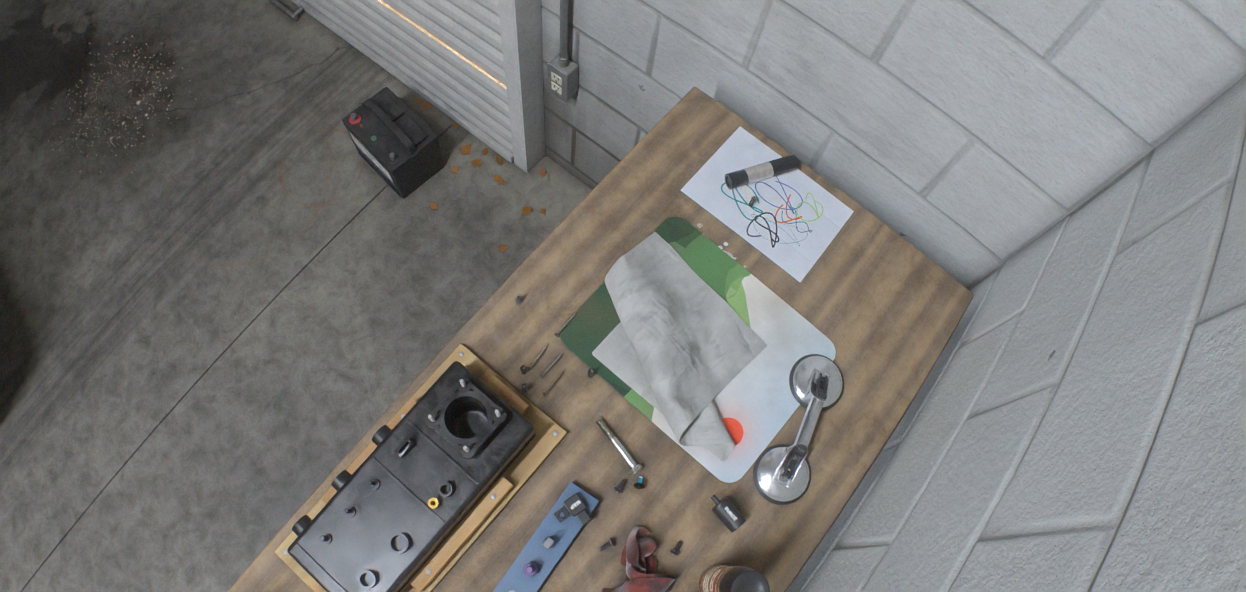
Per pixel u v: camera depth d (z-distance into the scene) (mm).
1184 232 603
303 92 2223
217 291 1975
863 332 1124
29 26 2278
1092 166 906
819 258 1163
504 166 2173
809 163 1379
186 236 2025
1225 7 602
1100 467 507
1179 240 604
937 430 953
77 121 2141
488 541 980
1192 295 524
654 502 1015
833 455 1054
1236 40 618
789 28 1130
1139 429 486
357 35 2243
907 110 1092
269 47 2280
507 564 971
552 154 2152
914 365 1112
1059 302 826
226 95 2204
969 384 957
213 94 2203
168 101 2185
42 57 2228
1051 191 998
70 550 1682
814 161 1366
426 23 1858
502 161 2175
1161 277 600
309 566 871
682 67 1408
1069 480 541
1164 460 430
